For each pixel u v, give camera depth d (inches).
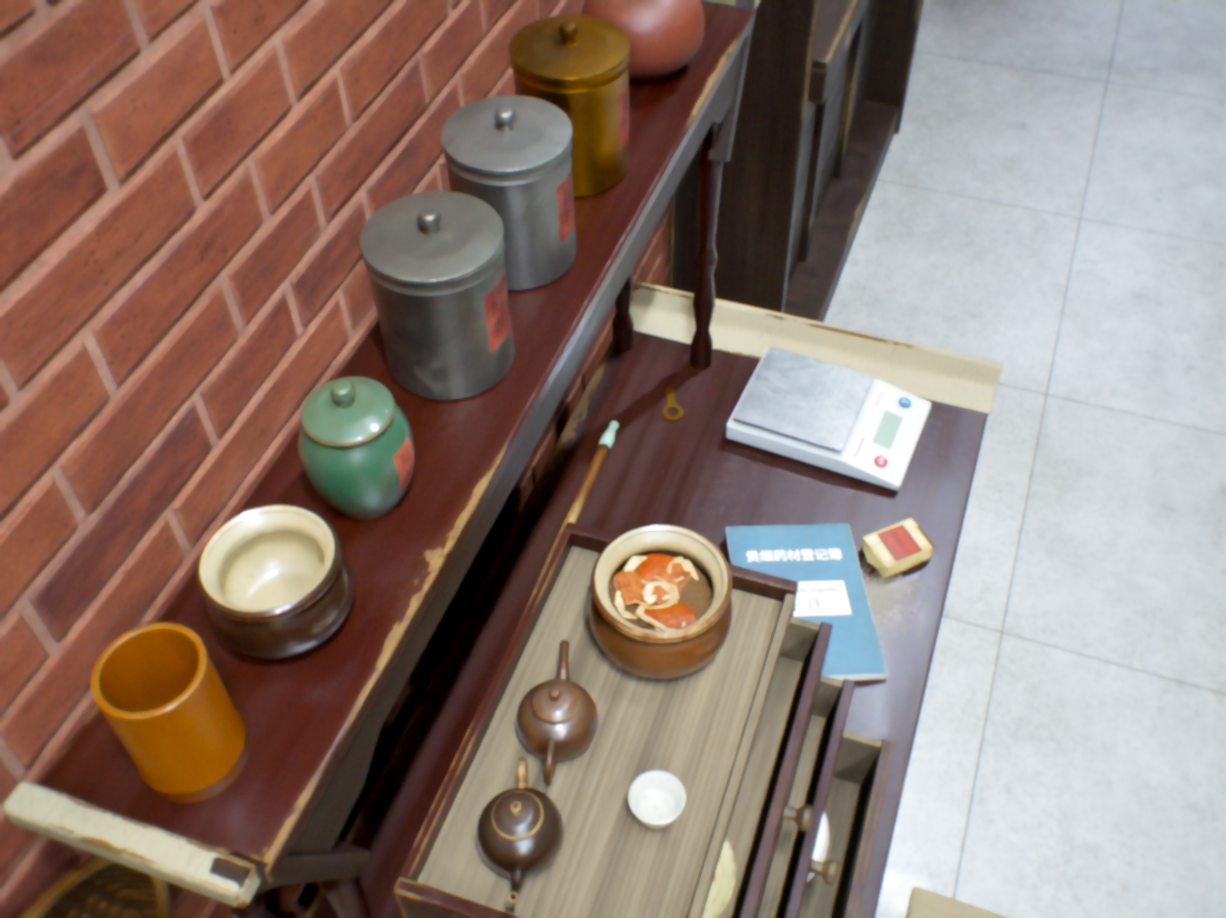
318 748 25.04
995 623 83.10
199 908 34.81
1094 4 136.79
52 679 26.02
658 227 64.08
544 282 34.32
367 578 27.84
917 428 51.50
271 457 32.28
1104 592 84.65
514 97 33.40
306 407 27.33
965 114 123.21
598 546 36.36
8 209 21.64
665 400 53.63
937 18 135.54
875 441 50.65
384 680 26.59
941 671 80.68
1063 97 124.86
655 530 33.79
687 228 69.69
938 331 102.30
